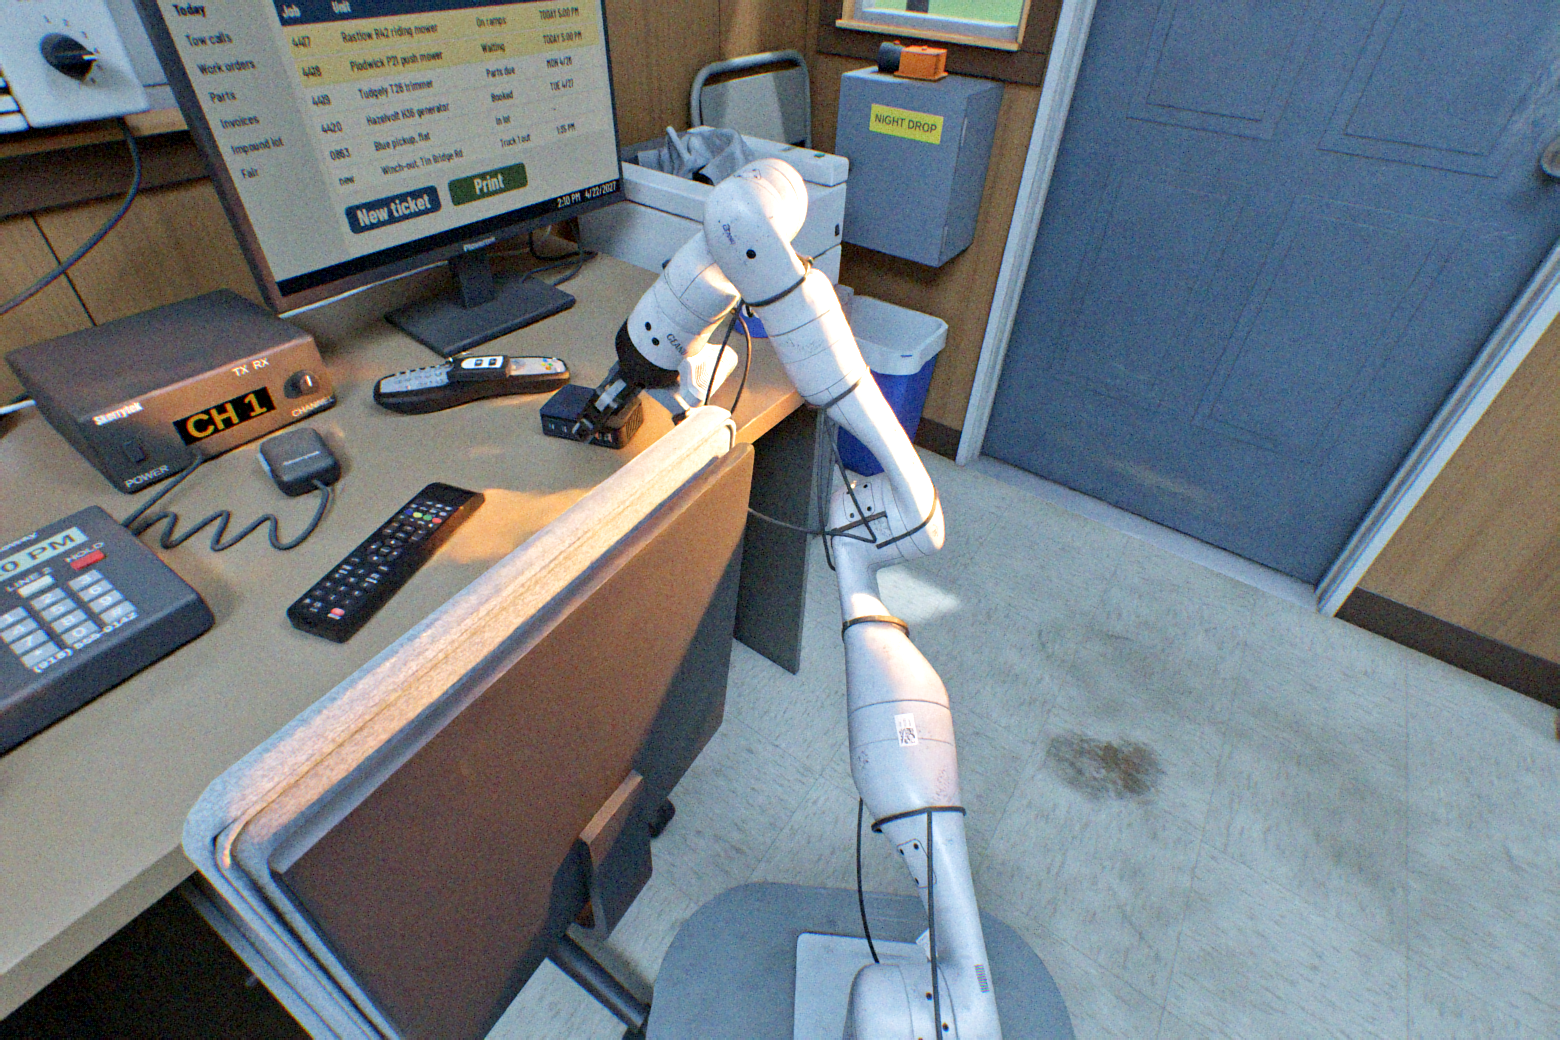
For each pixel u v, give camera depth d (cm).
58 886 43.5
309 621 57.5
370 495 72.6
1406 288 138.9
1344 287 144.4
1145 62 146.1
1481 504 142.2
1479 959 113.0
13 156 75.3
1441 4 119.2
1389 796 133.9
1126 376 177.8
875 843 123.2
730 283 64.5
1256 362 159.8
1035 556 180.7
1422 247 134.7
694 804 127.3
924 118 149.8
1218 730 143.5
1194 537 188.0
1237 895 119.0
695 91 150.5
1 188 75.4
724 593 65.9
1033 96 154.3
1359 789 134.8
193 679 55.1
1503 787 136.3
